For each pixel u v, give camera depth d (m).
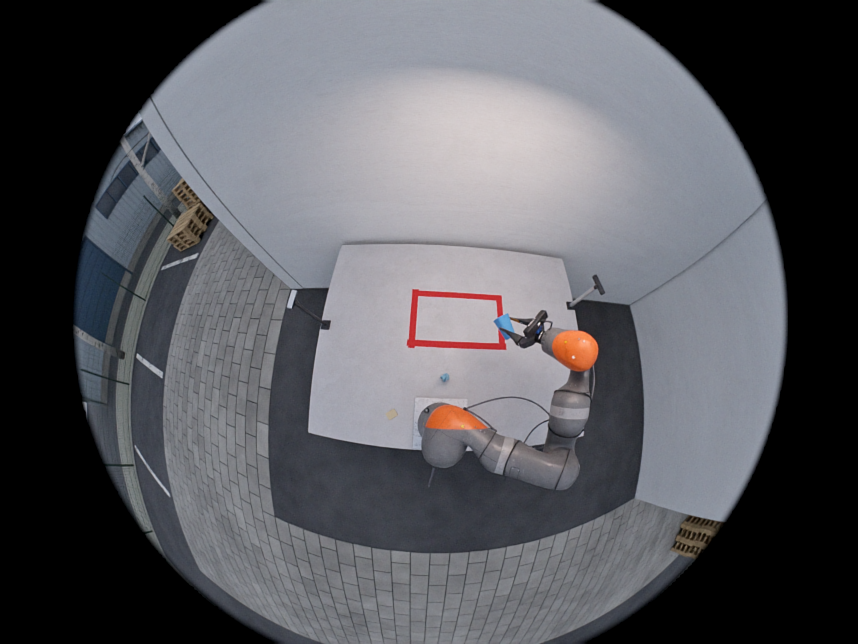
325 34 0.197
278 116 0.490
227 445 1.485
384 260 1.378
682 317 1.225
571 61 0.248
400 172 0.914
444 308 1.263
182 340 1.898
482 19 0.182
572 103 0.428
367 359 1.156
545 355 1.166
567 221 1.110
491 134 0.679
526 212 1.111
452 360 1.160
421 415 1.014
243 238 1.244
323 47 0.251
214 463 1.354
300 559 1.044
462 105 0.561
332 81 0.412
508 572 1.072
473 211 1.161
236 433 1.560
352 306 1.264
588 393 0.512
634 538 0.899
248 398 1.721
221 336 1.954
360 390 1.097
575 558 1.016
